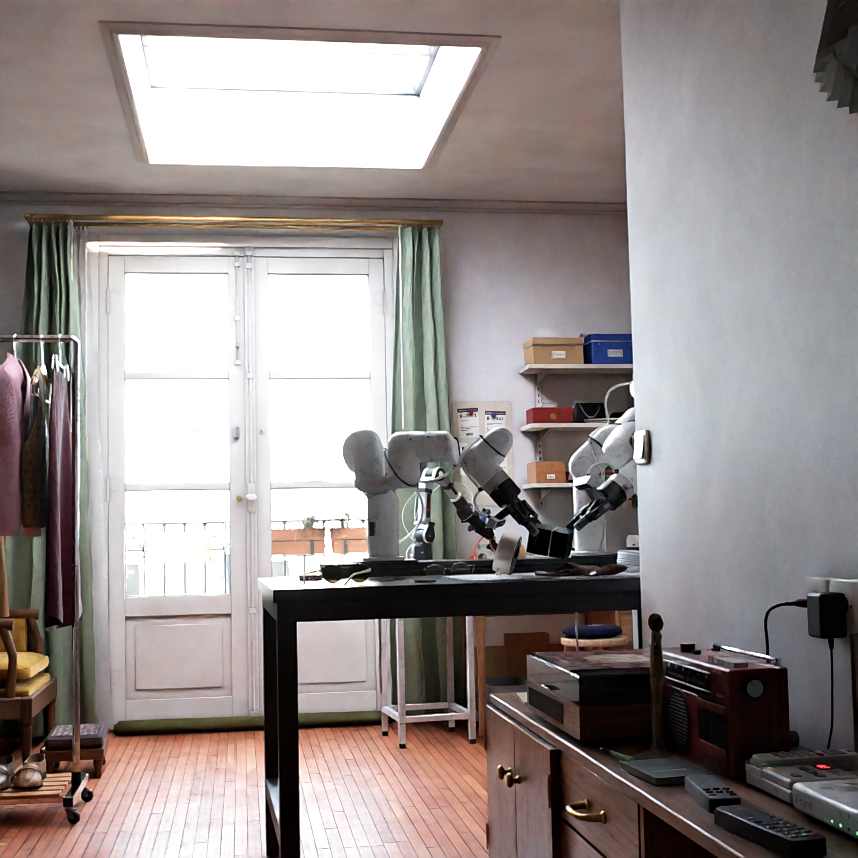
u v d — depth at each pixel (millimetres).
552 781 2241
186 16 3891
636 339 3020
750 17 2322
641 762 1919
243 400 5979
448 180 5819
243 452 5959
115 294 5924
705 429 2576
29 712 4805
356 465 3312
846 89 867
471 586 3022
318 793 4356
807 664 2115
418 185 5894
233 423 5963
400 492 5845
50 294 5695
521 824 2478
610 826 1927
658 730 2005
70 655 5590
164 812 4100
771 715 1835
